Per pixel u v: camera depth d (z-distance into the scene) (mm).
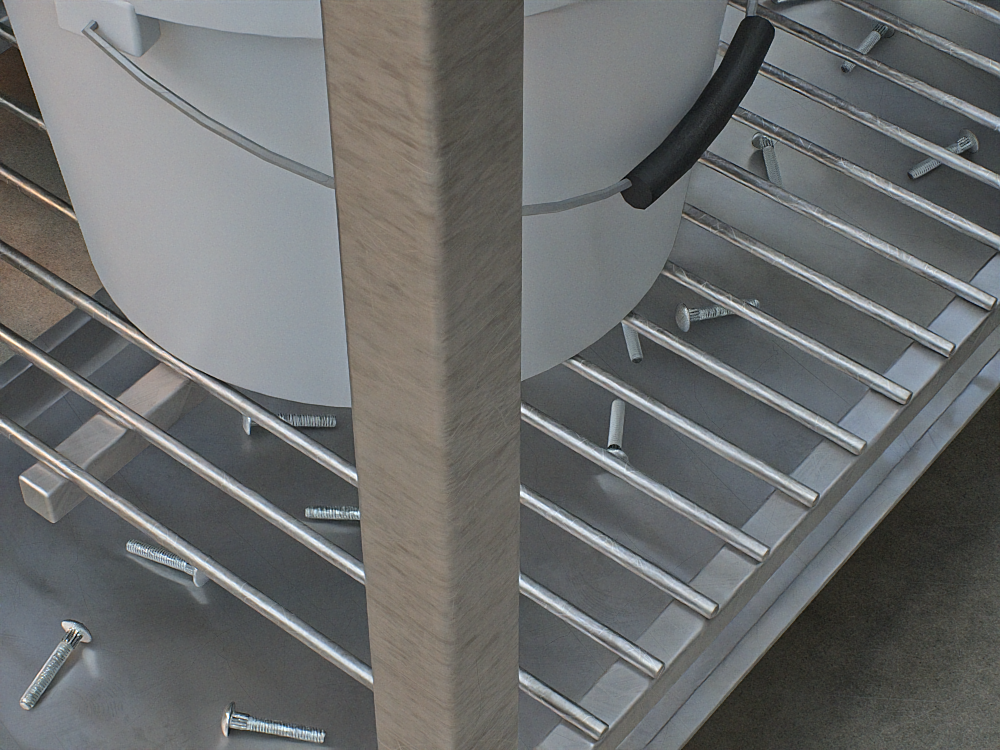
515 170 459
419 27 408
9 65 1431
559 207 689
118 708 913
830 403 1029
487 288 474
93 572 962
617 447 998
